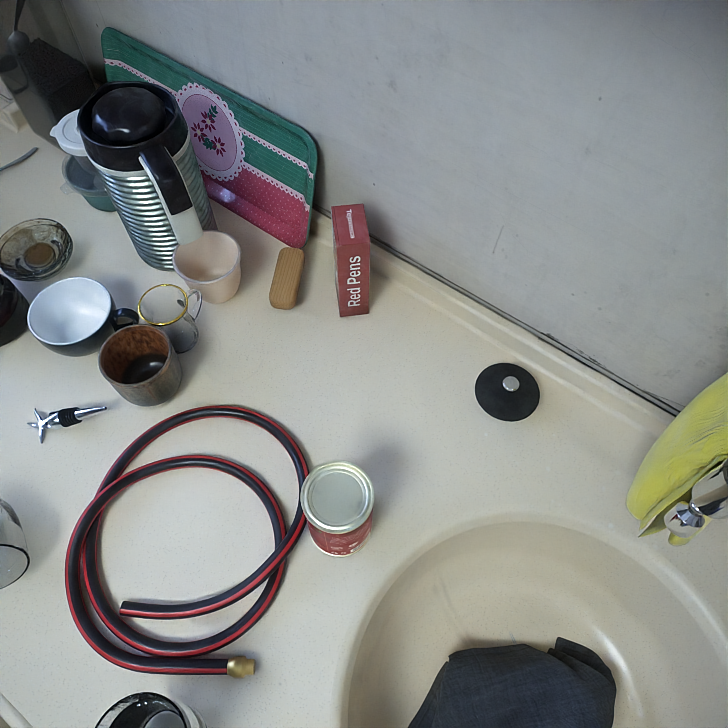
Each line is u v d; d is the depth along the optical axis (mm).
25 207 919
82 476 716
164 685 611
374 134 696
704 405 525
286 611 646
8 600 648
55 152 977
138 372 774
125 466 713
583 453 736
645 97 476
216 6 702
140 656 613
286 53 688
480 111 582
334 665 621
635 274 611
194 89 836
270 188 858
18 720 593
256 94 776
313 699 606
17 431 742
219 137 860
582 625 785
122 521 690
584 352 749
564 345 763
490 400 745
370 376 784
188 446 735
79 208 919
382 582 663
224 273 853
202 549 676
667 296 606
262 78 746
